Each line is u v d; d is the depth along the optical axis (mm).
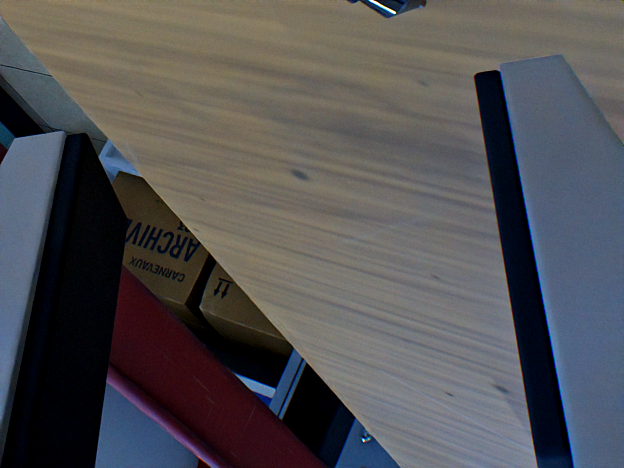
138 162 231
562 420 69
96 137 2971
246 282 266
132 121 213
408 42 143
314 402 562
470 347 229
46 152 99
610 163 80
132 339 415
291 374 1958
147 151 223
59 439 84
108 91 206
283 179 201
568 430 67
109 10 177
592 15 121
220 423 467
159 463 567
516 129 85
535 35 129
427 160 168
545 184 81
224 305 2452
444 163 166
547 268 76
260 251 242
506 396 244
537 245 77
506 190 82
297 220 215
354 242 211
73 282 91
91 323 94
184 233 2607
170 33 174
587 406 68
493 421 264
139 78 194
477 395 253
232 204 225
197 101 191
